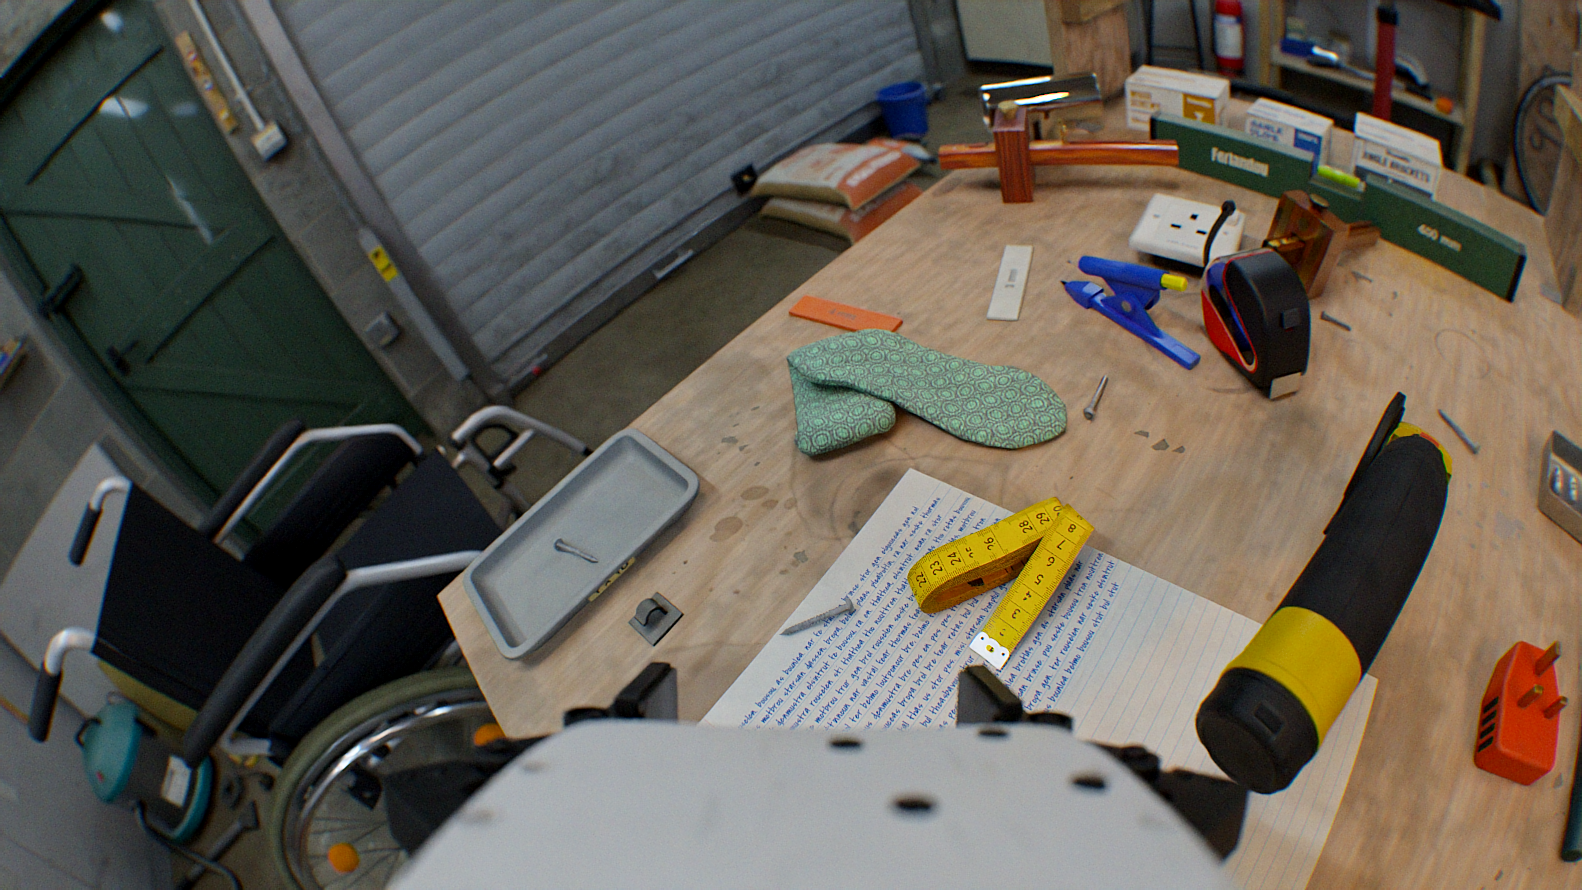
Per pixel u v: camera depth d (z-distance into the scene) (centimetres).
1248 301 31.5
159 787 114.7
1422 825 15.6
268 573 97.3
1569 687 13.6
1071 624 29.5
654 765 8.5
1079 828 6.1
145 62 103.8
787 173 222.2
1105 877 5.0
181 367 150.7
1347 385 31.7
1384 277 35.7
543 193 196.1
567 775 8.1
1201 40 227.4
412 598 74.4
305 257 158.1
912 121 256.1
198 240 142.1
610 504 45.1
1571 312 24.5
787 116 243.5
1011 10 255.8
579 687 36.0
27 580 108.7
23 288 94.2
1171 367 37.8
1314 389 32.5
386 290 180.6
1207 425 34.0
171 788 118.7
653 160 216.2
